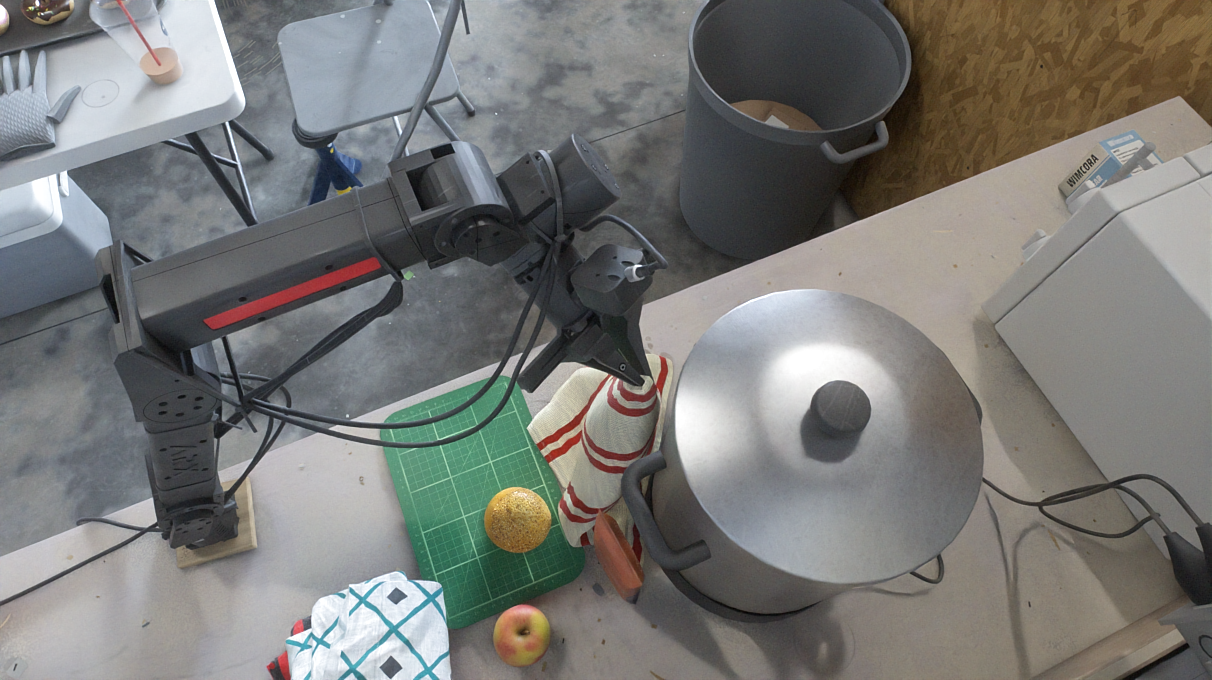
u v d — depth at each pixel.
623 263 0.557
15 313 1.993
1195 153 0.776
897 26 1.682
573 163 0.559
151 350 0.485
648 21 2.482
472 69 2.383
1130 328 0.778
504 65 2.392
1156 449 0.804
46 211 1.772
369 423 0.606
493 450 0.905
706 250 2.102
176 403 0.546
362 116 1.713
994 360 0.966
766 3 1.820
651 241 2.113
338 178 2.051
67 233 1.847
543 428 0.906
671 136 2.275
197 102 1.357
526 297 2.032
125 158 2.219
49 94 1.362
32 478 1.806
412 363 1.945
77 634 0.815
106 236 2.062
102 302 2.012
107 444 1.844
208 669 0.801
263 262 0.504
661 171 2.218
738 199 1.837
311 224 0.516
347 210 0.520
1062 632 0.826
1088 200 0.771
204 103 1.357
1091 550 0.864
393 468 0.894
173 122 1.349
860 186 2.080
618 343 0.663
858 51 1.818
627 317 0.626
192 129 1.378
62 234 1.835
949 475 0.552
